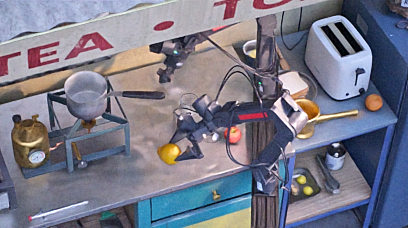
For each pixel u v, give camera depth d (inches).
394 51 147.35
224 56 153.97
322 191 163.59
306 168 166.67
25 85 148.76
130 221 149.90
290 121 123.28
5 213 133.47
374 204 167.94
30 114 145.18
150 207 140.19
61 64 81.01
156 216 142.09
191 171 139.12
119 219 150.54
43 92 151.16
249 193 147.97
